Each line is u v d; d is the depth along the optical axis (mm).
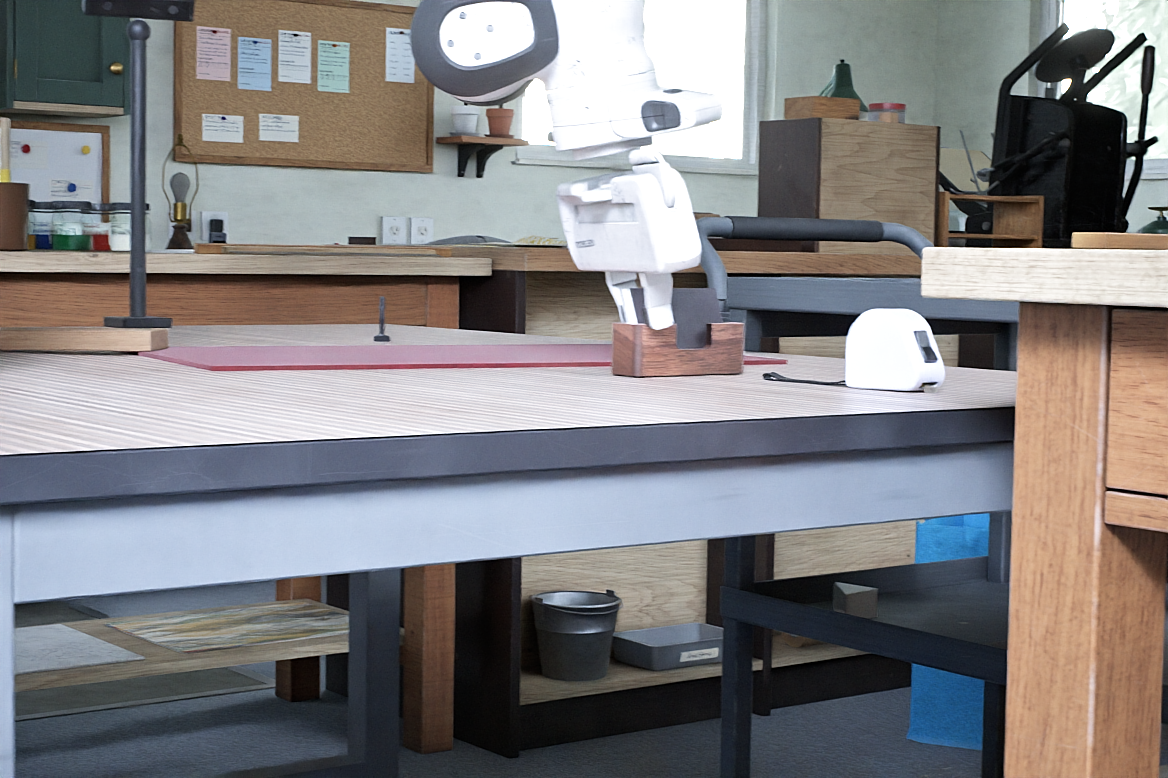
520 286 3384
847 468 1243
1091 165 4480
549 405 1255
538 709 3507
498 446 1073
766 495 1204
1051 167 4338
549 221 6443
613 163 6559
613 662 3732
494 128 6186
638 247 1494
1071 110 4501
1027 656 1172
